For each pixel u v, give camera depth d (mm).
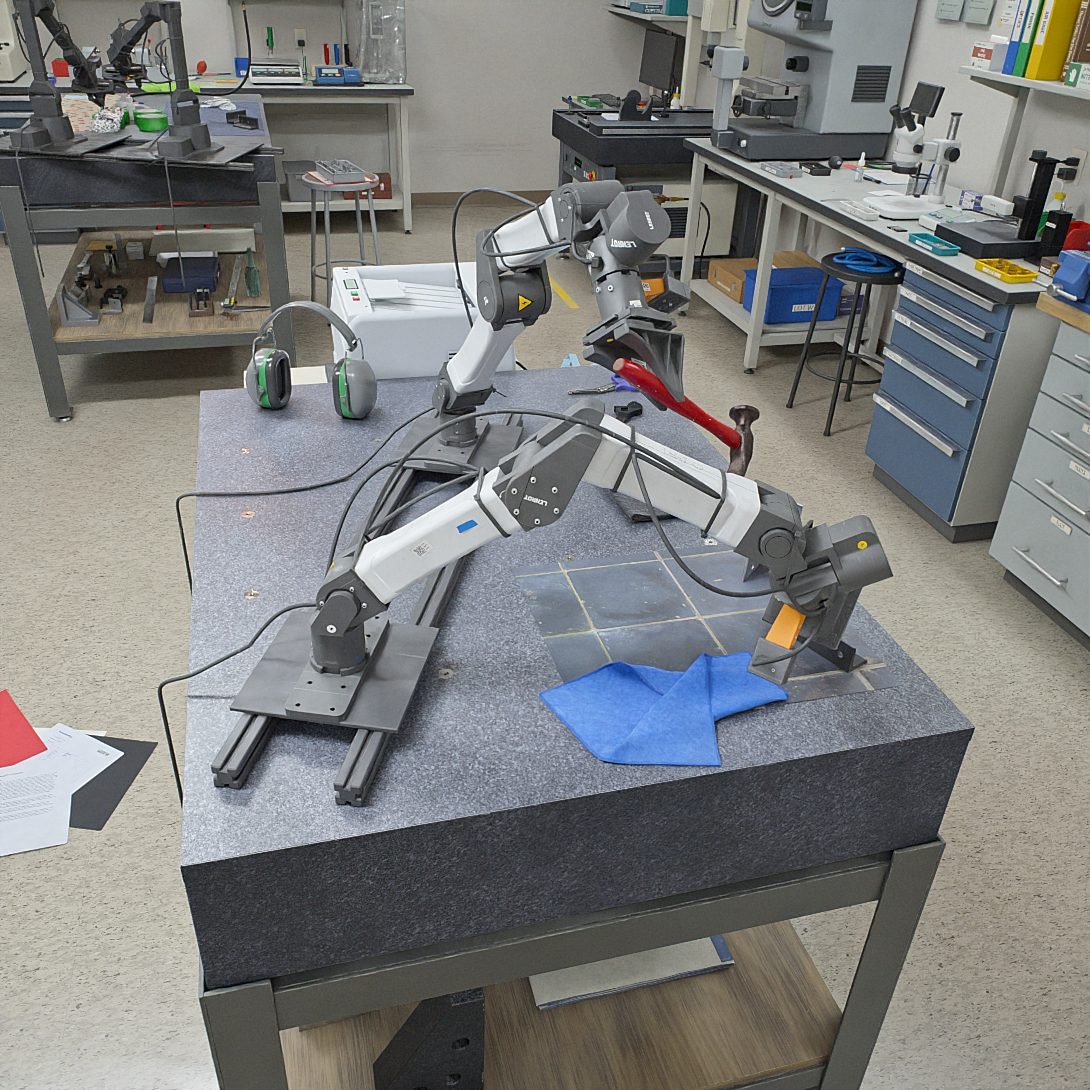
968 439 3119
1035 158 3015
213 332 3833
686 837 1176
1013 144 3725
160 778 2286
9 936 1919
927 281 3229
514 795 1088
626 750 1141
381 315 2016
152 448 3699
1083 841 2232
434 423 1810
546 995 1595
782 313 4565
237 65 6189
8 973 1852
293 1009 1142
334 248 6071
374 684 1181
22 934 1924
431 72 6613
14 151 3344
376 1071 1437
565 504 1015
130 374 4286
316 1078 1482
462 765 1123
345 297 2093
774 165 4221
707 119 5626
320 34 6330
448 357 2089
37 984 1836
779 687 1254
